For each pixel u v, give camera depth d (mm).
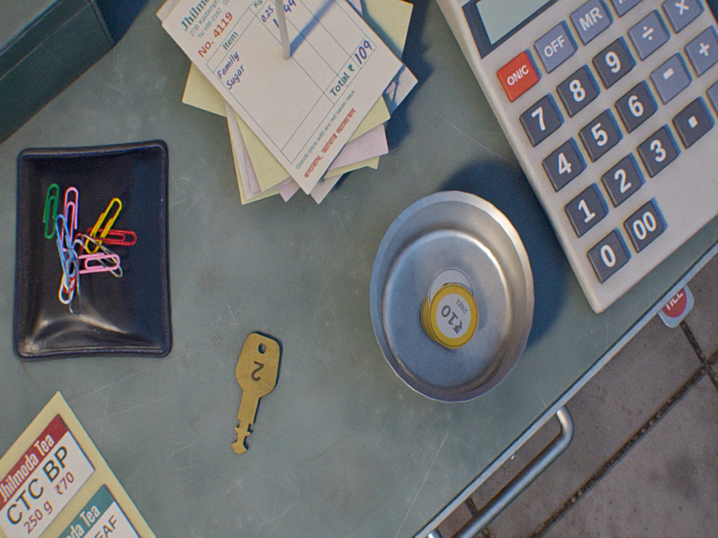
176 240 705
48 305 690
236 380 693
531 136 692
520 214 706
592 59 699
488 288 699
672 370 1477
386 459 686
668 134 697
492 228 680
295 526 681
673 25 702
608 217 691
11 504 682
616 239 685
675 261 701
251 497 684
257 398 689
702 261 702
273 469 686
